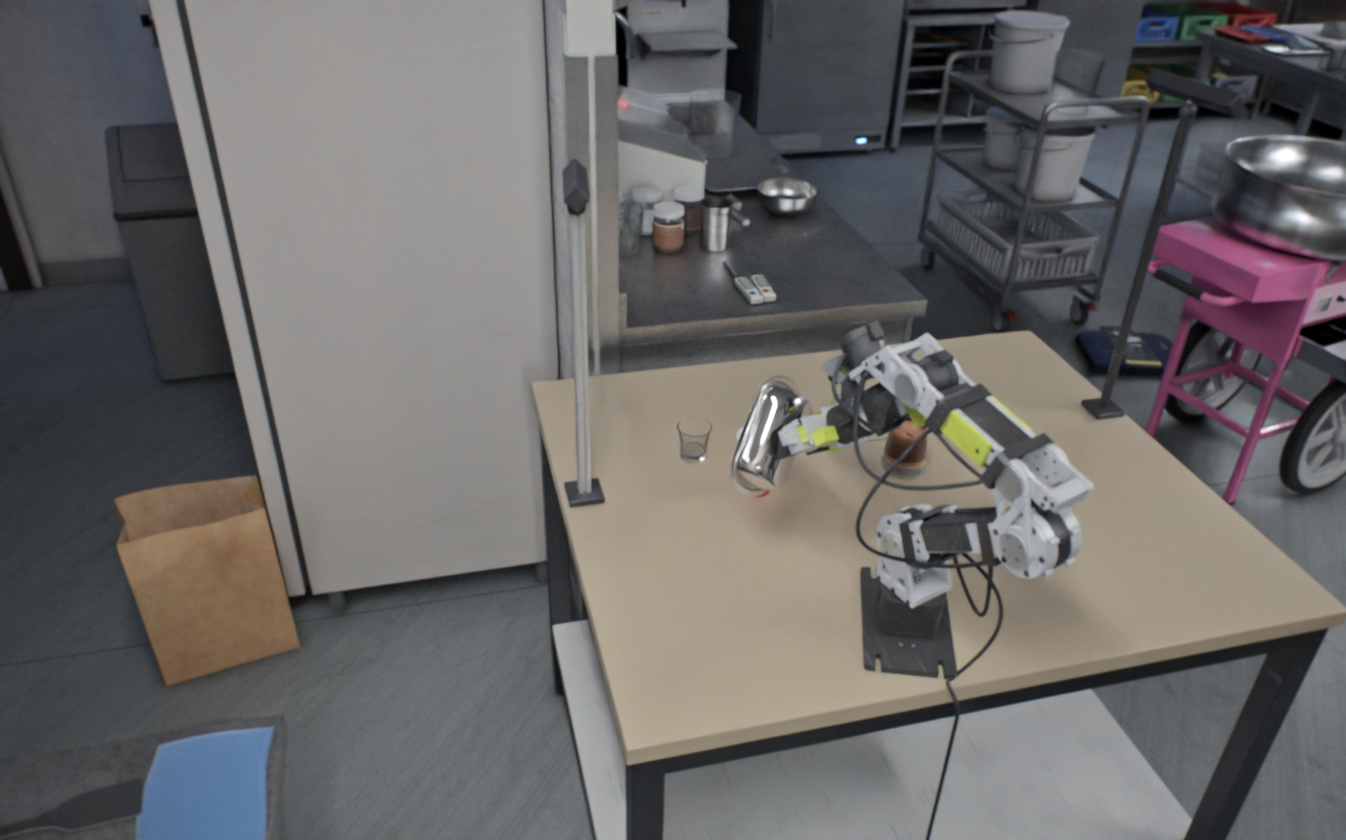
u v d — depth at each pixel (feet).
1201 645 4.952
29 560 9.235
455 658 8.395
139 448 10.750
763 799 6.434
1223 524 5.693
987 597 4.283
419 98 6.676
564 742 7.713
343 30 6.354
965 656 4.785
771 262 8.019
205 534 7.561
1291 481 10.300
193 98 6.338
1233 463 11.136
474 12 6.492
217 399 11.600
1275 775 7.651
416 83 6.624
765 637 4.850
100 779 3.844
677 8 17.478
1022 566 4.045
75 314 13.205
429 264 7.275
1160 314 14.176
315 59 6.399
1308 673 8.539
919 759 6.731
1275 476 10.951
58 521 9.708
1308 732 8.008
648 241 8.294
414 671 8.263
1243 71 22.313
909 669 4.659
